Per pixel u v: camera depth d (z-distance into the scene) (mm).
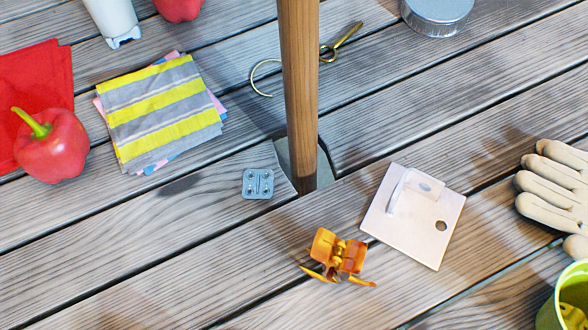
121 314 520
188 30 717
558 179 549
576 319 503
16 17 742
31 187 597
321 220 567
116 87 644
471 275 532
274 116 640
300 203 578
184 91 647
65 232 567
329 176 1409
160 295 529
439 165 598
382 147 613
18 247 569
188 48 701
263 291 528
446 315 512
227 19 726
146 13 736
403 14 714
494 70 668
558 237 554
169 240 559
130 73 686
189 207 579
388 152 616
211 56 693
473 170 594
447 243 545
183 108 634
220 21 725
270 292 530
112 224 571
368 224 558
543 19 712
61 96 658
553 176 551
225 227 568
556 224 525
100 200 586
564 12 717
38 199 589
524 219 562
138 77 654
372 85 661
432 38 699
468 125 626
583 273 463
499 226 559
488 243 549
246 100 654
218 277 537
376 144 615
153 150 604
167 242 558
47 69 681
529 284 526
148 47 703
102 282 538
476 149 608
